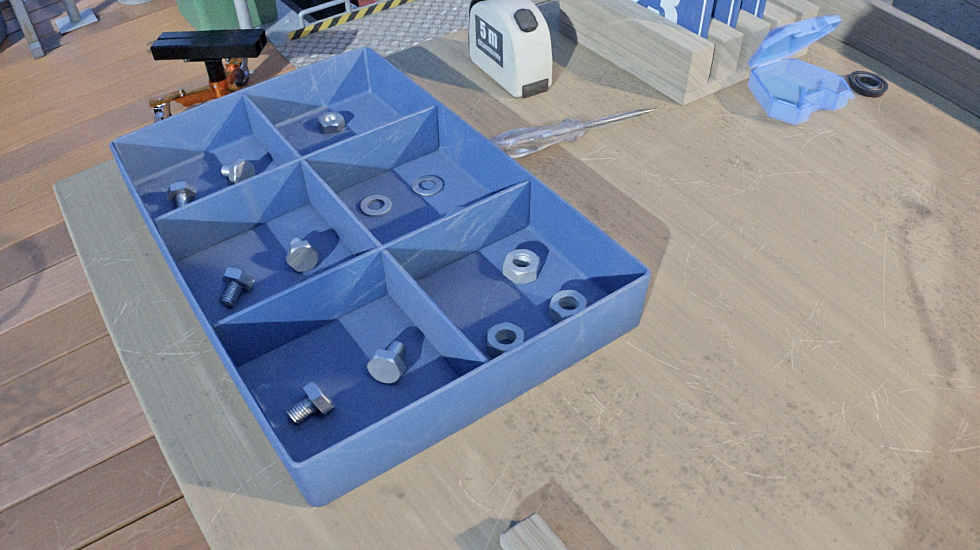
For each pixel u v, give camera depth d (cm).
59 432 126.4
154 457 123.3
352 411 36.9
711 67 56.0
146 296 43.0
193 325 41.4
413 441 34.3
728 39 54.0
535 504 33.7
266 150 51.9
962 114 56.1
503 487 34.3
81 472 121.9
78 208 49.0
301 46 220.4
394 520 33.2
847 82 59.0
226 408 37.5
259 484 34.4
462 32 64.5
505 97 57.0
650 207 47.9
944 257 44.4
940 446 34.8
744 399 37.4
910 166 51.0
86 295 151.7
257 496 34.0
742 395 37.6
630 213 47.5
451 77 59.2
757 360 39.2
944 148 52.7
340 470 32.2
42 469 120.8
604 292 42.1
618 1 58.1
